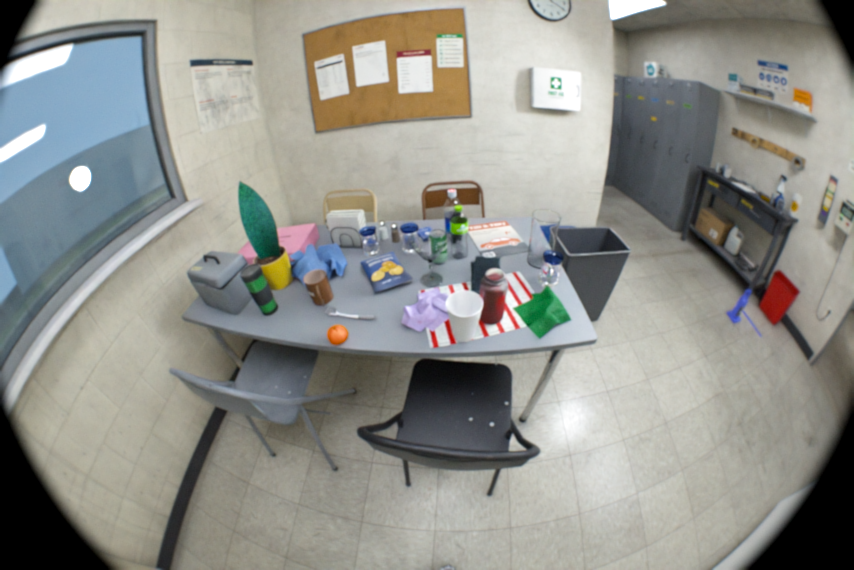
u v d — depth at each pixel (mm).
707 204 1952
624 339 1294
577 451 809
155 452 439
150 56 536
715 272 1557
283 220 1891
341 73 1437
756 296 1101
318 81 1463
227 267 728
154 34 502
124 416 372
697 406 722
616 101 2957
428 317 705
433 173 1775
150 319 682
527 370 1266
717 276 1505
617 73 3075
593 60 1258
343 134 1662
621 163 3311
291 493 694
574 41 1215
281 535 488
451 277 890
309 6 1181
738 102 1125
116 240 547
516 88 1438
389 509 687
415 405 755
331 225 1078
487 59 1360
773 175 880
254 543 403
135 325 590
